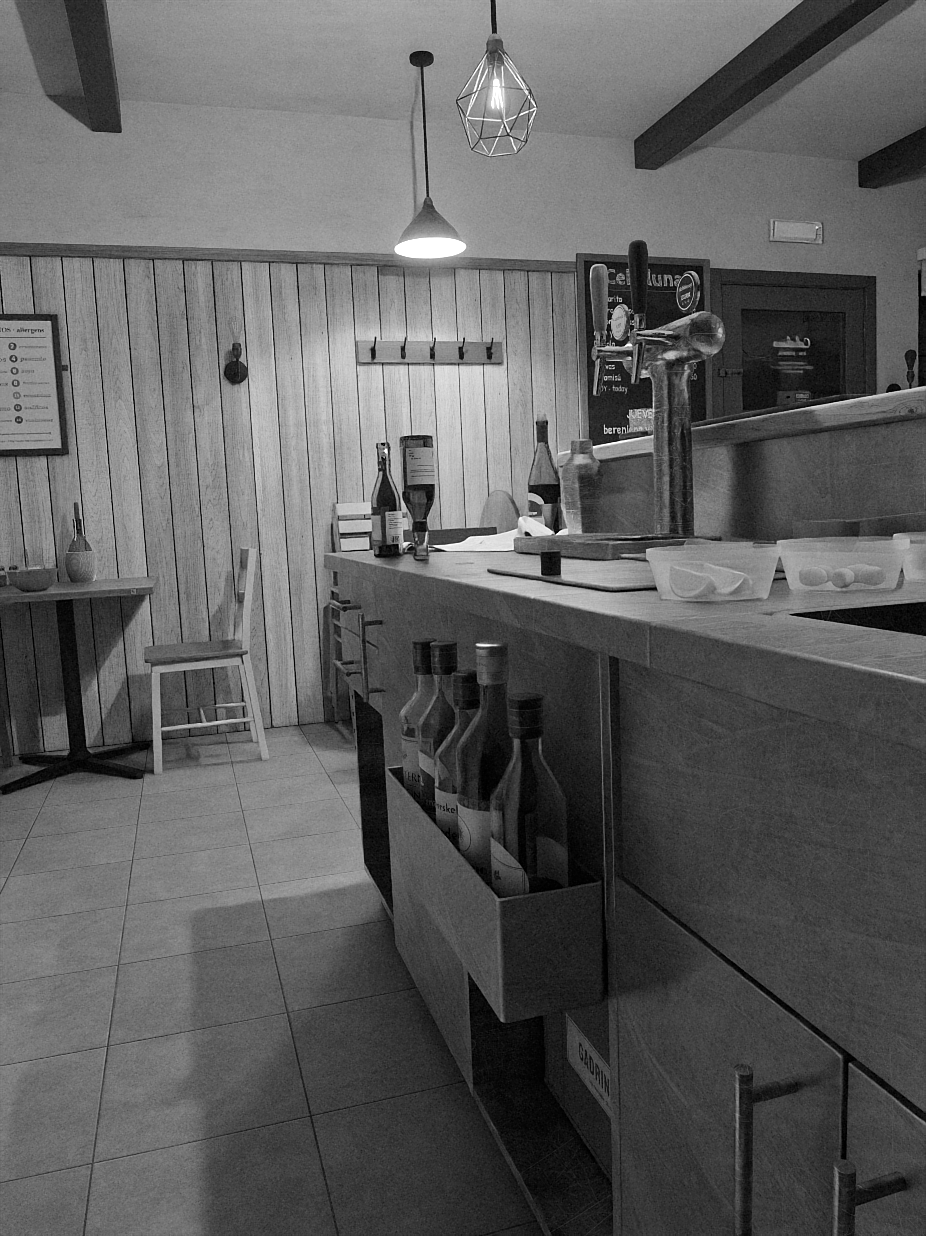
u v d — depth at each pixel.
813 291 4.900
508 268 4.371
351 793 3.216
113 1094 1.556
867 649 0.506
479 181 4.307
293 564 4.227
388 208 4.195
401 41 3.460
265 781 3.408
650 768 0.744
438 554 1.843
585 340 4.517
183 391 4.012
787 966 0.584
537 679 0.973
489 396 4.424
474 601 1.063
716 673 0.585
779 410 1.486
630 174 4.526
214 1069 1.620
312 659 4.296
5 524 3.853
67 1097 1.551
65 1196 1.316
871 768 0.498
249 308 4.059
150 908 2.318
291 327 4.121
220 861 2.623
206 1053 1.670
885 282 5.029
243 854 2.671
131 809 3.136
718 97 3.807
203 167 3.944
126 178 3.858
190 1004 1.845
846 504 1.347
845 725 0.472
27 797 3.324
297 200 4.073
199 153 3.934
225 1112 1.498
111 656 4.031
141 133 3.858
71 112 3.771
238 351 3.922
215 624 4.150
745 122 4.346
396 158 4.183
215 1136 1.439
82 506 3.938
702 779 0.668
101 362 3.903
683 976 0.716
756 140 4.573
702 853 0.676
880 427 1.269
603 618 0.738
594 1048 1.158
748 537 1.588
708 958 0.678
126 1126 1.470
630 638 0.695
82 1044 1.712
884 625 0.714
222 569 4.136
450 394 4.367
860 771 0.506
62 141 3.772
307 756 3.740
